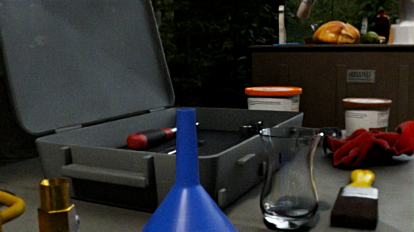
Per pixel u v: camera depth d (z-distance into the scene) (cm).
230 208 48.4
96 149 48.4
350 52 174.7
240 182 50.8
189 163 30.9
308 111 185.1
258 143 54.3
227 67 801.8
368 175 54.5
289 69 186.6
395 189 52.9
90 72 68.1
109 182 46.3
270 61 189.8
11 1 57.0
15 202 33.5
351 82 175.8
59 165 51.5
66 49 64.5
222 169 45.2
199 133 78.0
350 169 63.2
